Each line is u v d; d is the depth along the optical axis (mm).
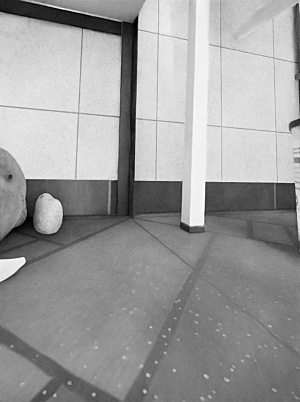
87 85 542
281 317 196
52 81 520
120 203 528
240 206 639
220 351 158
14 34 504
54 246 331
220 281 251
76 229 414
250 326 183
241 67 678
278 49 725
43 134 506
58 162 511
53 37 528
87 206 521
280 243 383
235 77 669
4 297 208
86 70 544
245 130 665
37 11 506
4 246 324
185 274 264
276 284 250
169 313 195
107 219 491
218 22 666
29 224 433
